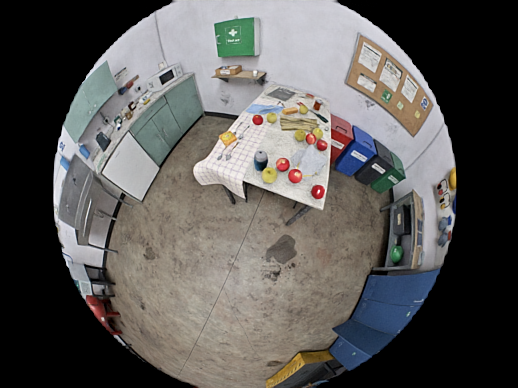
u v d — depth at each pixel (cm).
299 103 102.6
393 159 98.2
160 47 70.8
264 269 114.8
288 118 90.0
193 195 146.7
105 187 102.0
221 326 84.9
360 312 64.5
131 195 124.5
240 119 89.9
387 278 60.5
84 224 46.4
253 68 110.5
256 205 141.6
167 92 111.3
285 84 118.2
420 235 45.3
